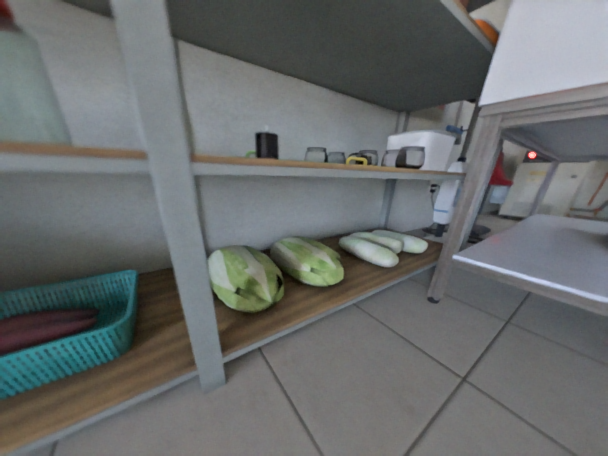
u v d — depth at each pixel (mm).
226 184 688
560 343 510
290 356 449
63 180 482
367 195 1114
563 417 350
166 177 229
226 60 577
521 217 2033
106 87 471
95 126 482
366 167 407
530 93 402
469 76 639
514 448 308
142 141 536
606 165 1953
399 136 714
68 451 289
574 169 1714
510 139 599
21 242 477
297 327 451
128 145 524
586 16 339
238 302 436
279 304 499
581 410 362
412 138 680
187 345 374
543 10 372
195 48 533
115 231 567
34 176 456
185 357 350
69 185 490
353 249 773
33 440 244
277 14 413
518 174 1983
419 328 544
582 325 576
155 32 188
